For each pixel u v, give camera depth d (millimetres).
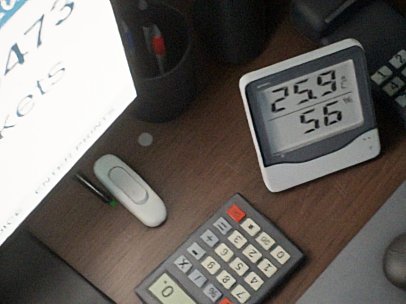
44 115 770
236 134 1006
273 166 955
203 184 989
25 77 710
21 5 649
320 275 945
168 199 985
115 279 959
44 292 943
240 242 950
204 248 952
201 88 1026
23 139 766
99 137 883
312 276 949
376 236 956
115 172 978
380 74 989
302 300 937
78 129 836
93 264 965
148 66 1035
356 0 1005
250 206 965
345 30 1012
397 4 1049
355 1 1005
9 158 766
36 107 751
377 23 1013
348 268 946
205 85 1027
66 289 943
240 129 1008
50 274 949
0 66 674
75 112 811
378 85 988
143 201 963
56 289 944
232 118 1012
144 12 920
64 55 738
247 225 956
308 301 937
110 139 1011
